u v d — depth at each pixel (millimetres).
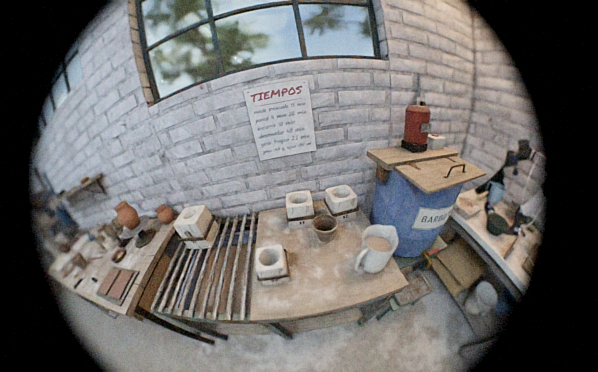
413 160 531
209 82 584
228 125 699
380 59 613
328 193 751
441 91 627
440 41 457
